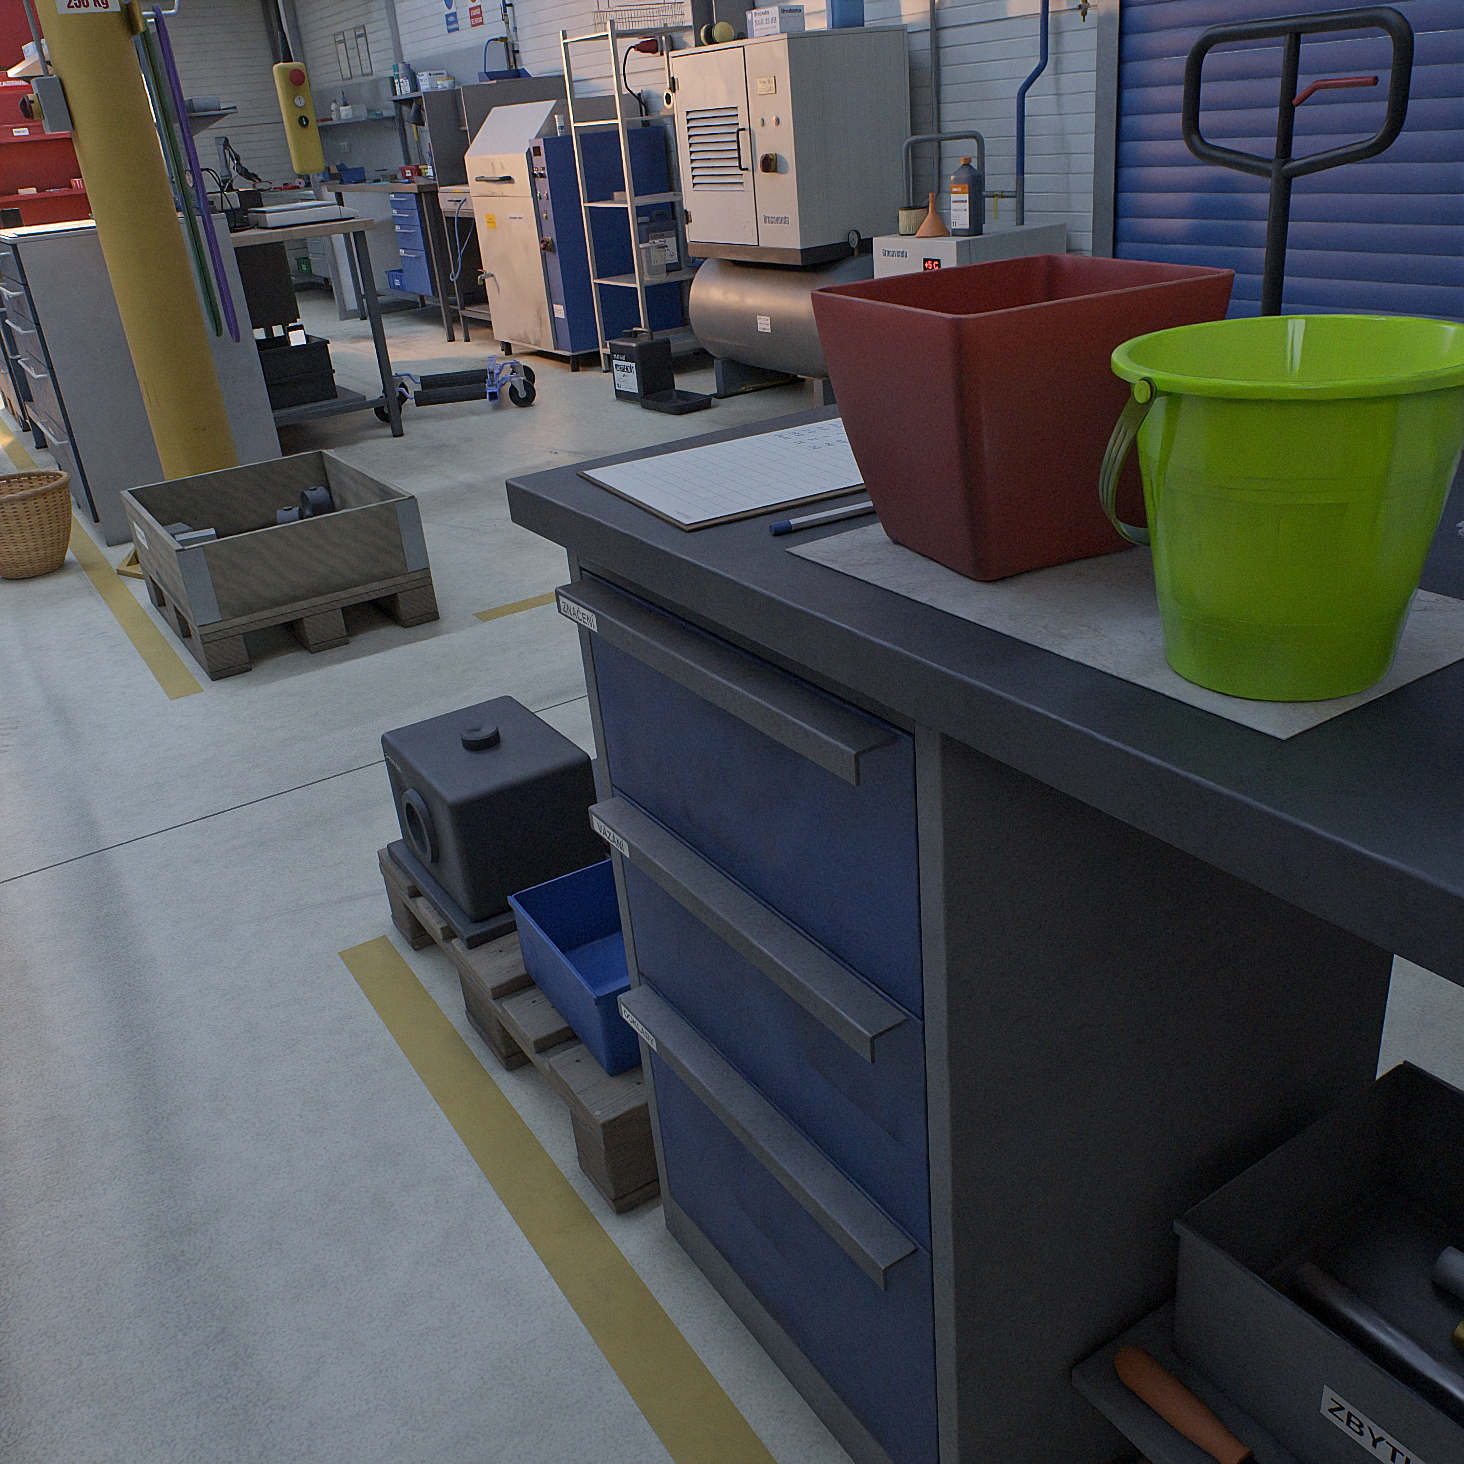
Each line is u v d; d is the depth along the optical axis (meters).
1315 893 0.543
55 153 8.356
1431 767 0.570
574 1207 1.603
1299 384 0.544
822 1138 1.116
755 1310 1.382
